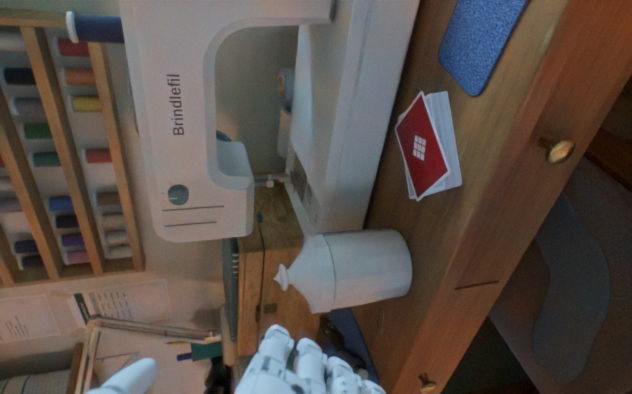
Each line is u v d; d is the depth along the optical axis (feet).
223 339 3.038
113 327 2.928
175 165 1.478
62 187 2.653
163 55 1.239
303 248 1.471
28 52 2.005
